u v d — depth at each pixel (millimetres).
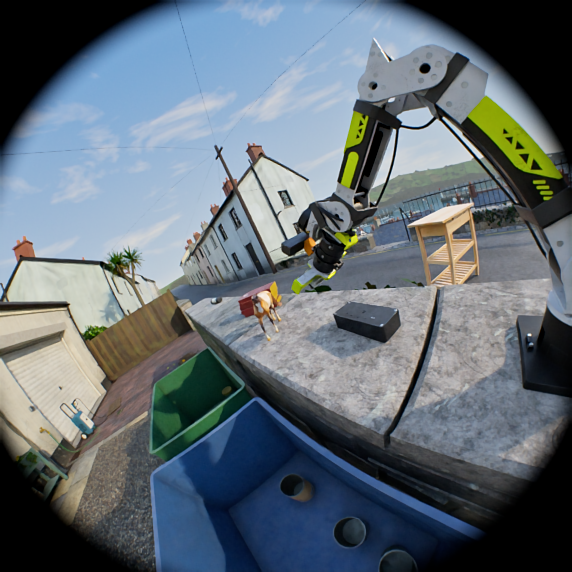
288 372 363
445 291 331
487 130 57
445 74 50
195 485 298
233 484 361
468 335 199
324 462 283
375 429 176
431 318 316
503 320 164
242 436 403
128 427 1595
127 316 4374
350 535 181
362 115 144
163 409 626
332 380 290
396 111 138
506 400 86
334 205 268
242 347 572
